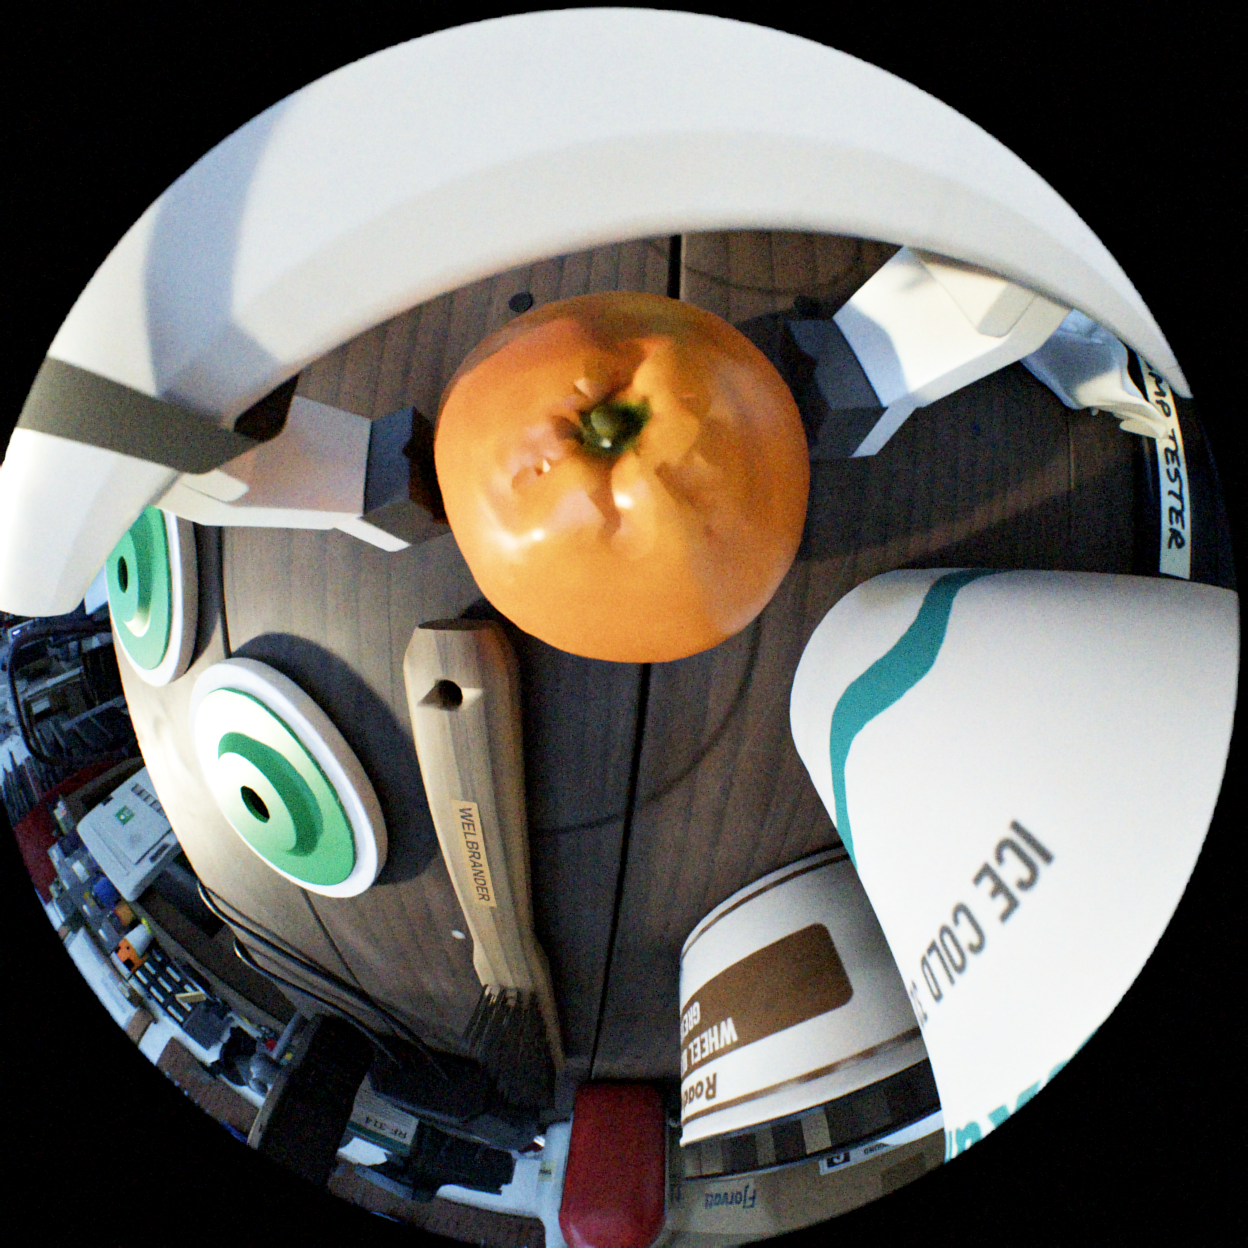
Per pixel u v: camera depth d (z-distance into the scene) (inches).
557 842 4.14
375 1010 5.75
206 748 3.87
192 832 5.20
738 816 3.94
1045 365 2.25
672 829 4.01
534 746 3.86
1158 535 2.01
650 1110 5.25
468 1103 5.08
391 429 2.01
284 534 3.50
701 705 3.66
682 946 4.53
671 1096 6.79
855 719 2.26
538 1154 13.27
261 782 3.64
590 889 4.30
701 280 2.73
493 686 3.13
